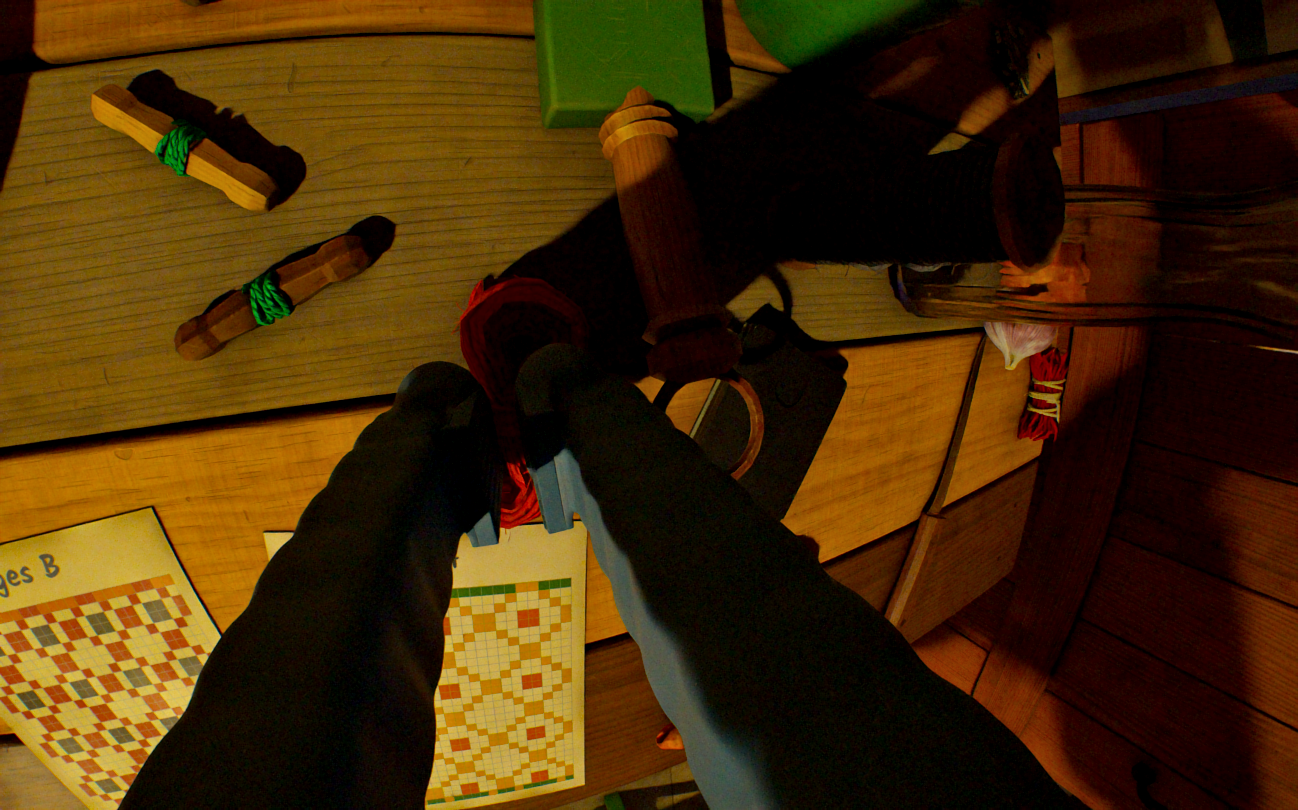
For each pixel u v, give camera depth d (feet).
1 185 0.277
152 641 0.432
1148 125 1.295
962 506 1.190
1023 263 0.391
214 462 0.461
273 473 0.499
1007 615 2.001
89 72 0.301
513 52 0.528
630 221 0.520
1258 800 0.849
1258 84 2.168
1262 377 1.050
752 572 0.203
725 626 0.173
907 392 0.971
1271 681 0.916
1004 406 1.196
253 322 0.432
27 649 0.341
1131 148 1.379
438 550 0.302
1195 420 1.280
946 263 0.500
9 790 0.322
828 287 0.819
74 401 0.361
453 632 0.640
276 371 0.484
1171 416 1.370
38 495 0.346
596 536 0.324
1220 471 1.183
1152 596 1.382
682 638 0.177
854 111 0.776
